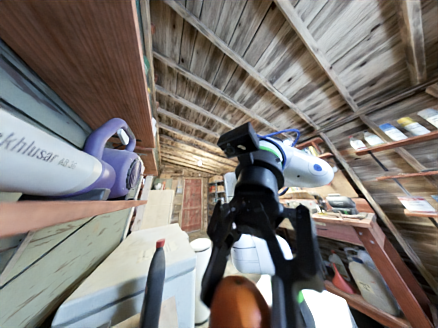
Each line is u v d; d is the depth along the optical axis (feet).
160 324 1.057
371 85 3.548
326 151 4.975
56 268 1.355
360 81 3.480
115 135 1.690
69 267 1.588
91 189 0.694
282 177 0.561
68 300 1.199
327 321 1.181
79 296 1.241
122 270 1.658
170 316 1.122
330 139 4.914
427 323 1.948
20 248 0.928
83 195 0.672
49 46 0.713
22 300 1.059
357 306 2.620
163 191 8.320
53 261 1.313
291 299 0.208
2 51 0.689
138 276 1.511
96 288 1.339
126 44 0.729
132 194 4.044
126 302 1.358
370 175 3.797
